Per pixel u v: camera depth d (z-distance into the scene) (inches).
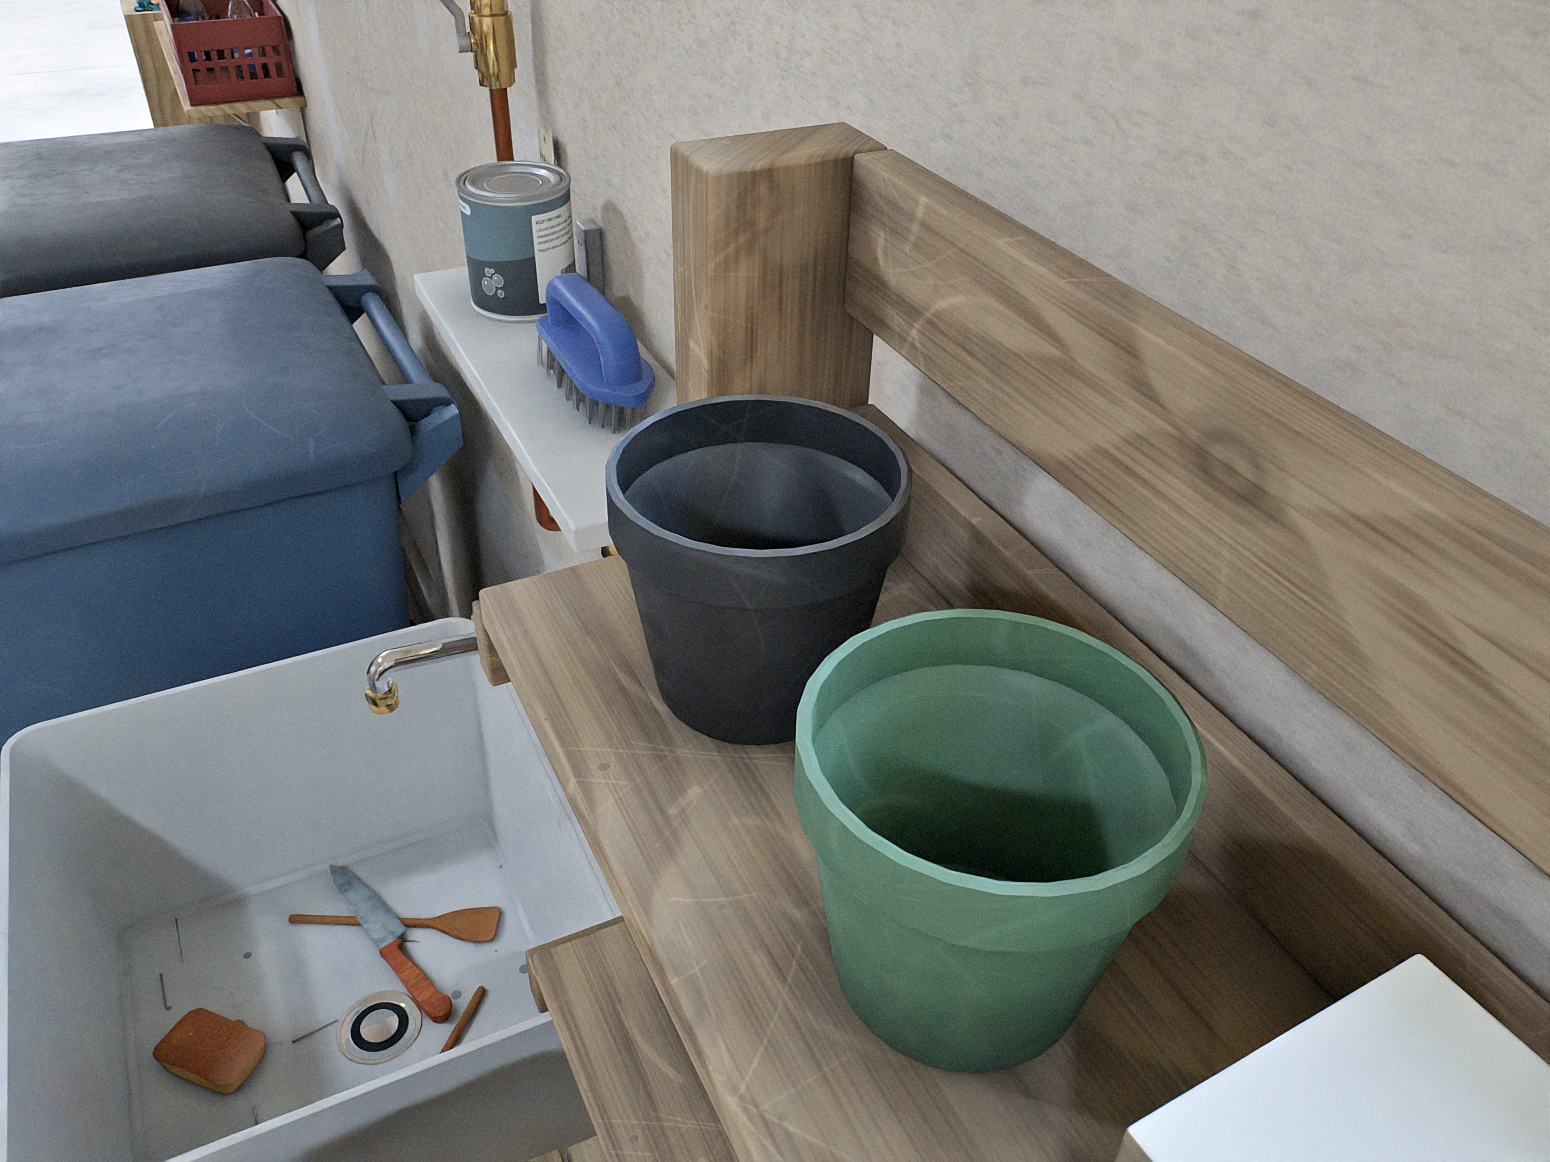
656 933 15.68
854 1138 13.55
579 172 40.78
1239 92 15.53
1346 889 14.41
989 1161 13.38
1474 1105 9.38
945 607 21.29
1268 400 13.48
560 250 37.56
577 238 40.72
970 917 11.67
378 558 60.53
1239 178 15.86
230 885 58.15
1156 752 13.90
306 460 54.96
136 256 73.17
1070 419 16.56
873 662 14.61
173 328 62.21
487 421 65.88
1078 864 15.23
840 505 19.18
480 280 37.71
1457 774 12.31
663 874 16.44
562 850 47.63
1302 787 15.31
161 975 54.79
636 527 16.20
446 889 59.13
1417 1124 9.24
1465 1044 9.80
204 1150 36.12
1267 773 15.49
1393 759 15.92
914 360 19.86
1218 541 14.57
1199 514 14.75
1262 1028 14.79
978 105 20.44
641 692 19.34
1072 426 16.56
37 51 260.25
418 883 59.38
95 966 51.24
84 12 288.97
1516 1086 9.52
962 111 20.88
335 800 58.41
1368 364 14.79
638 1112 24.53
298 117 111.71
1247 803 15.60
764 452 19.38
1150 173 17.27
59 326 62.06
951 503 20.41
